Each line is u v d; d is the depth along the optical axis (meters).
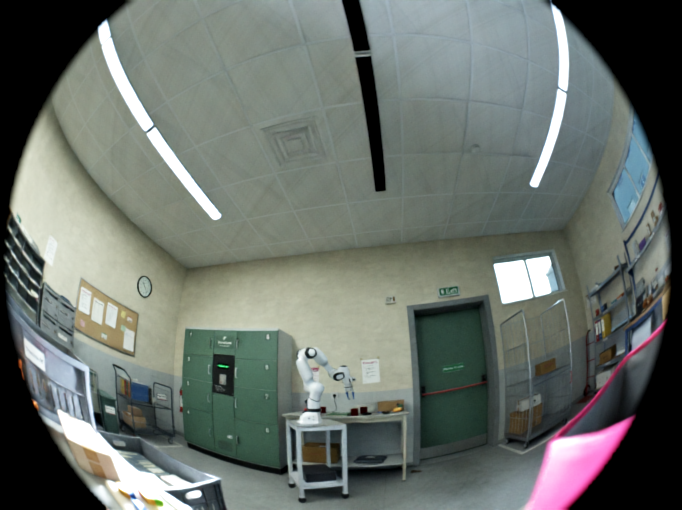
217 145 2.056
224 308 3.763
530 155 2.018
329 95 1.716
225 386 2.717
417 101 1.730
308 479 1.605
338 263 3.749
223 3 0.758
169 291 3.713
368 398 2.865
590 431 0.078
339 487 1.838
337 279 3.643
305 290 3.657
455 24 0.969
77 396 0.279
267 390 2.633
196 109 1.645
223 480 1.602
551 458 0.078
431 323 3.327
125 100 1.222
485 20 0.808
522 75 1.183
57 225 1.267
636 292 0.927
